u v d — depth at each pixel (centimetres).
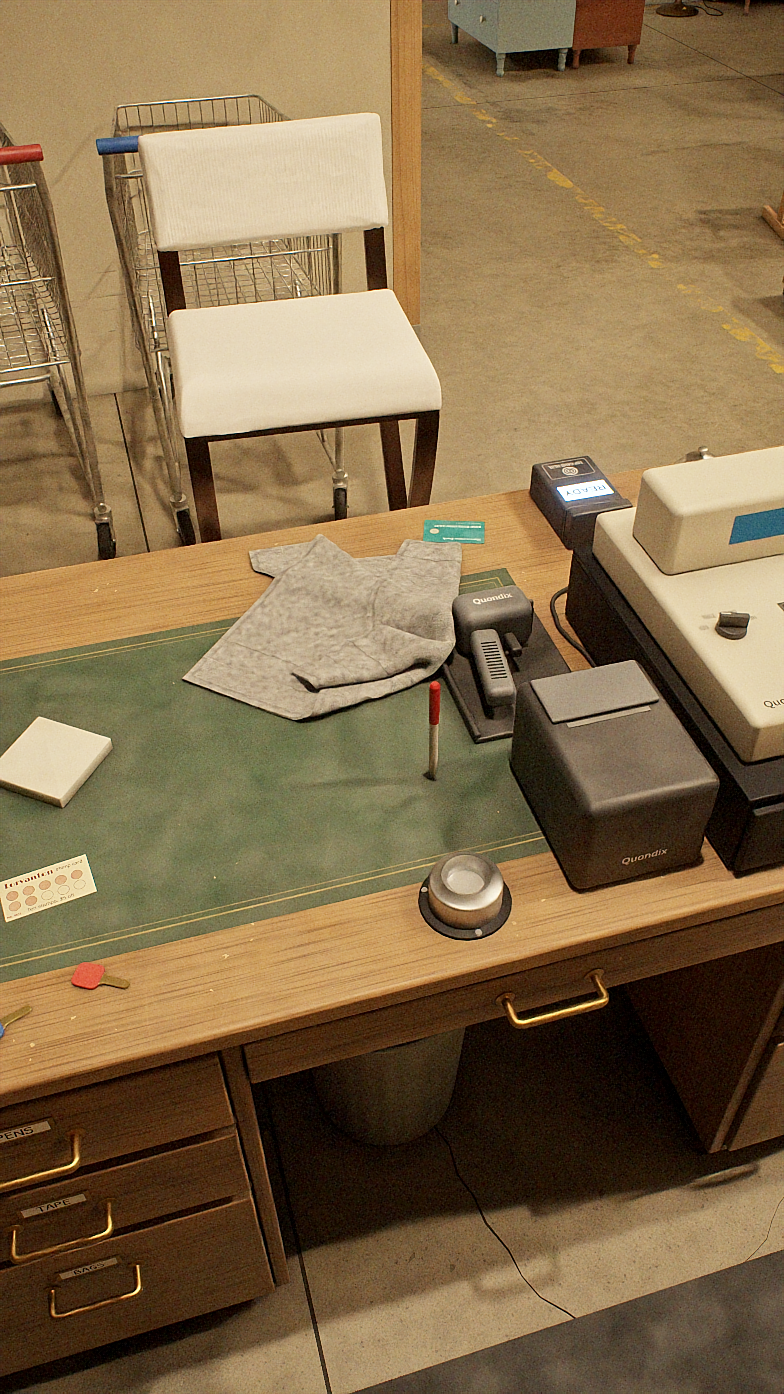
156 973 101.5
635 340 365.3
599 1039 179.4
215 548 150.6
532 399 336.5
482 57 633.2
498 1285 152.2
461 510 156.8
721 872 109.3
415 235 335.4
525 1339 147.0
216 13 282.2
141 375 341.0
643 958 111.1
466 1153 165.8
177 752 122.2
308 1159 165.4
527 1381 143.3
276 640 135.5
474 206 457.9
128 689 129.8
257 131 204.4
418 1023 107.0
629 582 121.6
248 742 123.2
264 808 116.0
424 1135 167.9
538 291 394.8
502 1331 148.0
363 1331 148.2
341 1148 166.6
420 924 105.2
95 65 282.3
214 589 143.9
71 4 272.2
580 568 130.6
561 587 143.5
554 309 383.6
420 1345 146.9
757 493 114.1
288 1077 175.0
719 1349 145.8
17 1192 107.8
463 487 300.7
